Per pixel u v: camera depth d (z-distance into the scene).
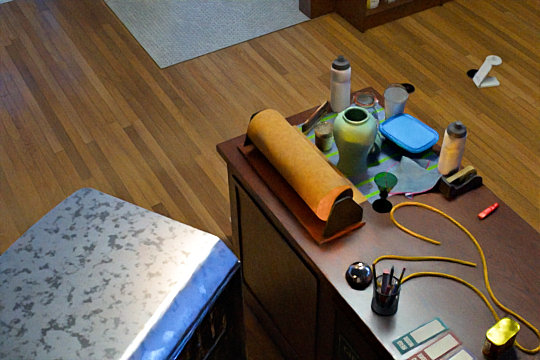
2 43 5.077
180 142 4.304
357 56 4.905
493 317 2.277
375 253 2.468
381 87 4.659
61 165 4.177
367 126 2.594
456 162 2.665
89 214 2.537
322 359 2.777
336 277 2.397
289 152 2.584
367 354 2.403
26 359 2.125
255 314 3.432
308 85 4.682
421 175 2.719
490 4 5.365
